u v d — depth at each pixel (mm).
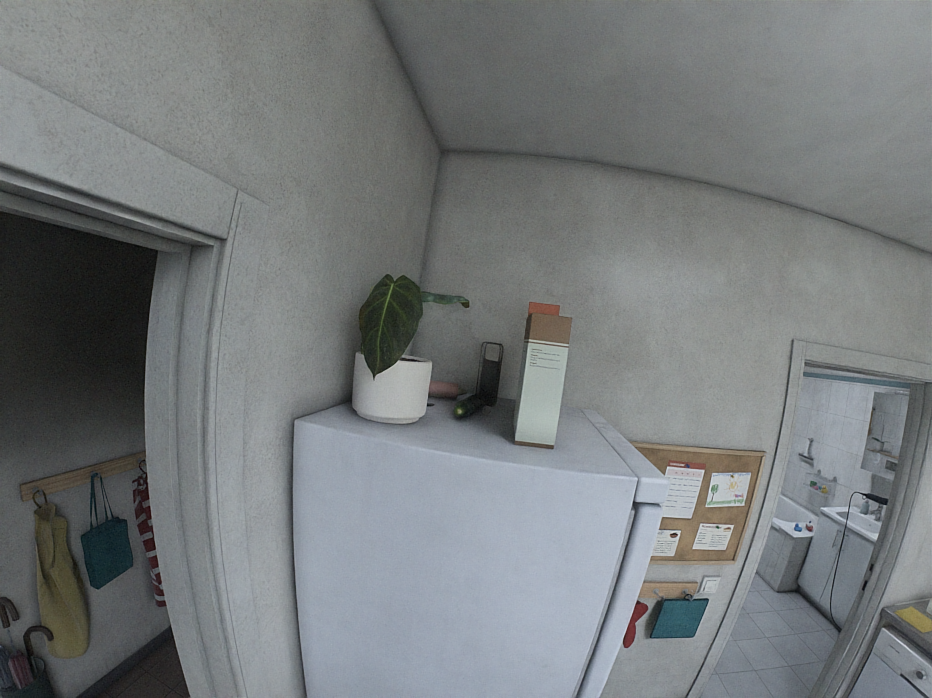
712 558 1048
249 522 447
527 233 1160
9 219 629
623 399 1115
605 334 1125
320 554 540
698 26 481
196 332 353
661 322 1102
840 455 2443
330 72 487
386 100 708
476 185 1183
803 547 2184
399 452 523
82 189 180
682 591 1050
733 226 1068
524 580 497
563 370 595
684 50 553
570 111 869
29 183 143
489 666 501
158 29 201
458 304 1185
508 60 703
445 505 513
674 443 1089
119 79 186
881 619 895
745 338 1061
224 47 280
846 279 999
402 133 836
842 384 2576
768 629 1786
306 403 600
